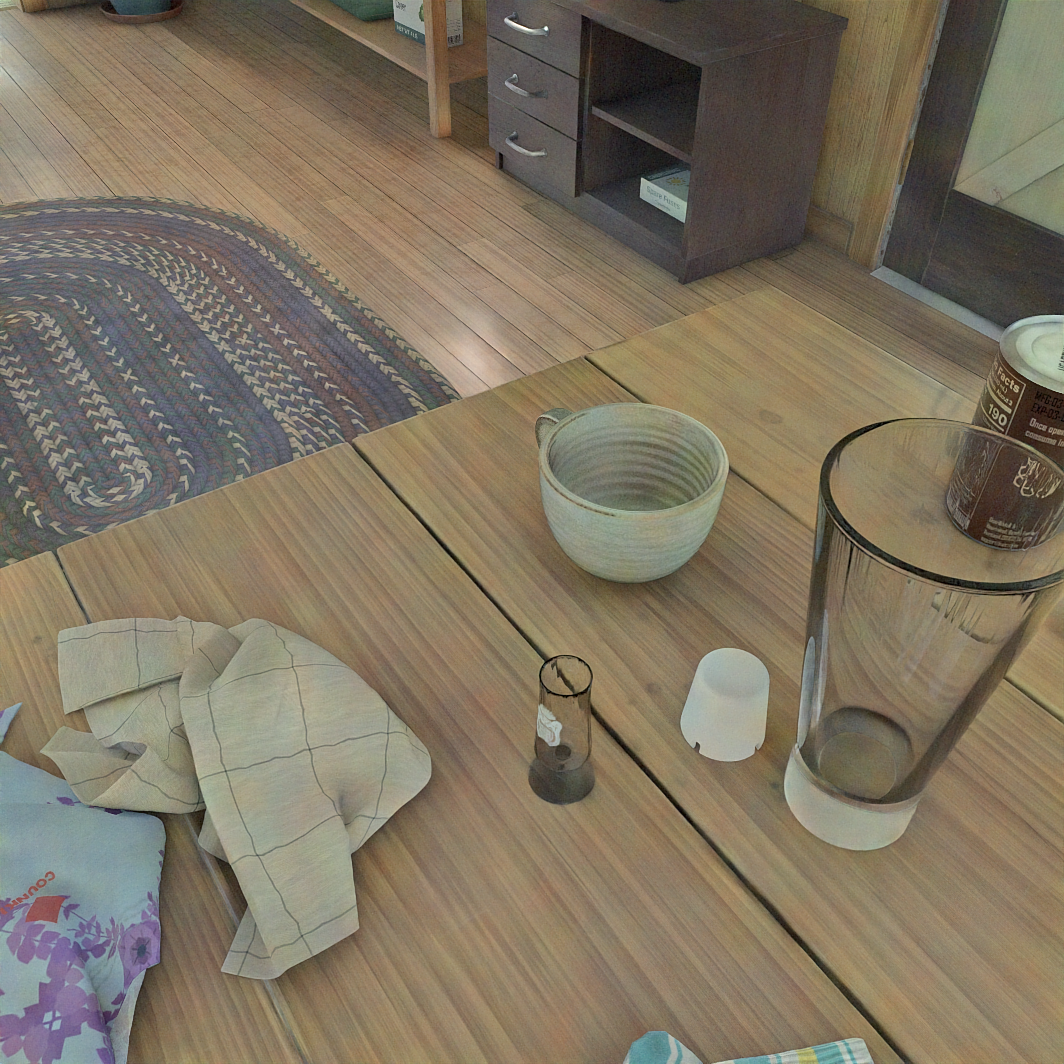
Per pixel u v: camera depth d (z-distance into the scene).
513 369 2.071
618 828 0.455
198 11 3.835
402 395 1.988
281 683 0.465
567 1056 0.384
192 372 2.043
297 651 0.482
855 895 0.432
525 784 0.471
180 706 0.456
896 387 0.712
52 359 2.074
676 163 2.630
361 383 2.018
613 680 0.517
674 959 0.411
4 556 1.649
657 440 0.589
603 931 0.420
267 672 0.466
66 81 3.276
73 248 2.427
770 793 0.468
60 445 1.864
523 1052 0.385
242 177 2.747
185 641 0.516
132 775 0.432
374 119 3.059
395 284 2.325
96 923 0.411
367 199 2.653
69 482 1.786
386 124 3.031
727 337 0.760
